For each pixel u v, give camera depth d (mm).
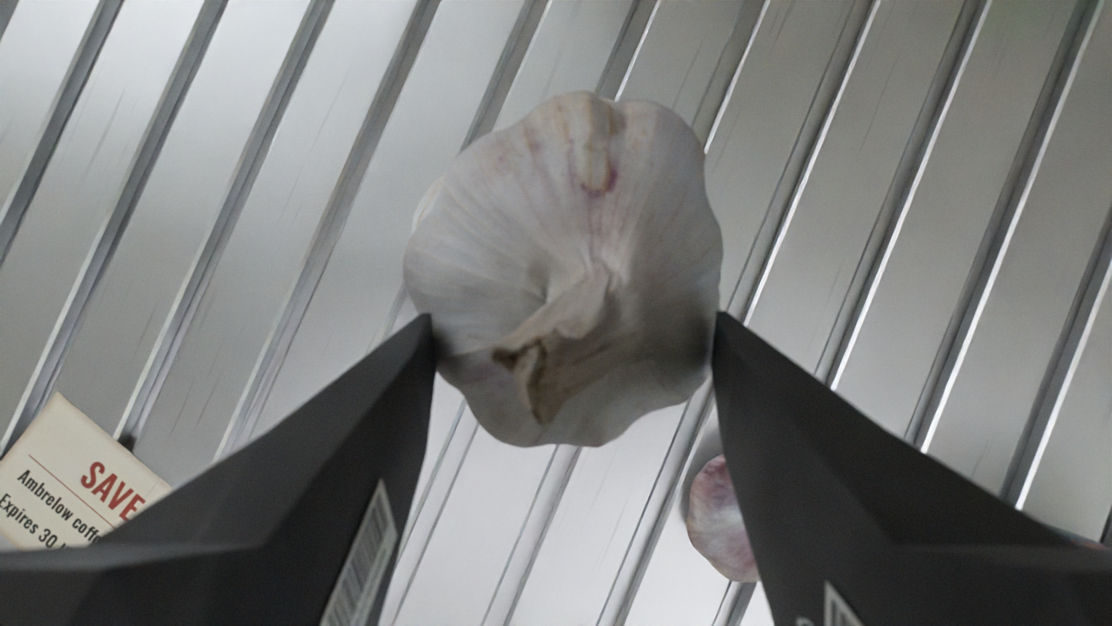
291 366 349
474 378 125
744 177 348
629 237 116
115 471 347
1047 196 344
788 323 344
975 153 346
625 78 354
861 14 364
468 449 344
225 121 357
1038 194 344
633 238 116
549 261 116
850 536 79
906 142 347
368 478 98
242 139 356
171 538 74
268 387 360
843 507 80
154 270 353
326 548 87
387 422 103
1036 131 358
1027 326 341
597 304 105
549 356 88
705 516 308
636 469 341
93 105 359
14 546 347
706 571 338
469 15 357
